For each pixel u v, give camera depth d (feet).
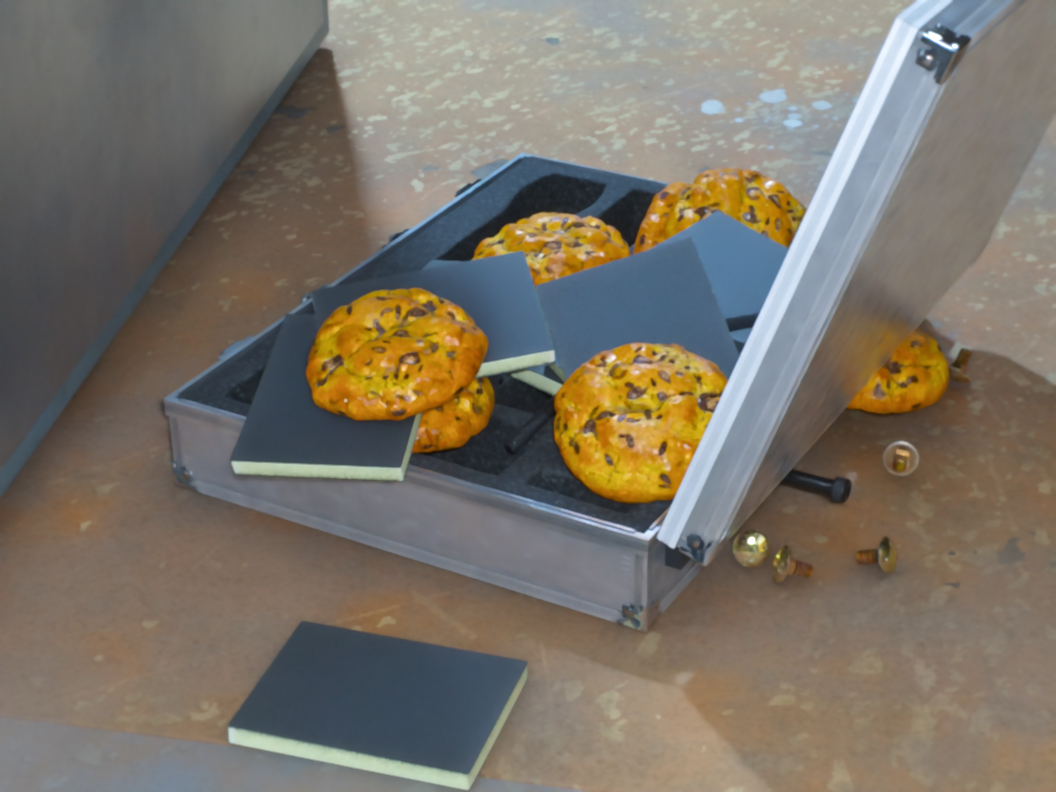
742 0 6.337
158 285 4.706
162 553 3.767
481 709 3.311
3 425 3.830
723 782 3.203
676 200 4.225
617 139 5.410
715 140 5.396
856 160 2.959
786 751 3.265
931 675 3.429
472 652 3.441
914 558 3.724
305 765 3.249
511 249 4.158
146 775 3.234
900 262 3.424
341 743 3.242
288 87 5.610
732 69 5.835
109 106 4.264
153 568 3.726
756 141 5.387
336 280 4.295
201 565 3.732
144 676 3.452
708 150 5.339
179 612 3.608
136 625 3.576
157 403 4.241
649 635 3.533
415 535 3.708
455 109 5.603
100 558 3.755
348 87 5.752
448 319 3.627
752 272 3.911
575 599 3.583
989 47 3.017
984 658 3.467
